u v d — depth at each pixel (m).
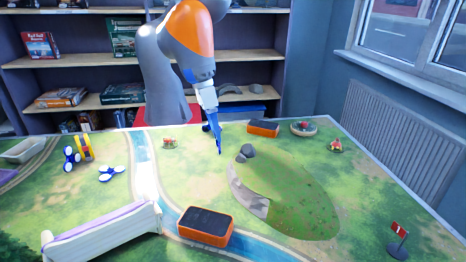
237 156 0.716
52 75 2.250
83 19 2.076
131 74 2.361
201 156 0.816
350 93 2.121
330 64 2.492
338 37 2.320
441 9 1.387
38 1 1.965
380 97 1.777
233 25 2.295
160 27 0.699
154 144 0.874
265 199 0.599
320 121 1.040
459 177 1.331
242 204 0.633
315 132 0.943
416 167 1.529
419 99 1.532
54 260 0.432
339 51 2.199
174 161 0.791
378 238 0.556
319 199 0.605
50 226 0.574
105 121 2.550
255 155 0.746
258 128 0.921
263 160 0.725
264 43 2.425
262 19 2.311
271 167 0.698
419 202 0.650
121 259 0.507
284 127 0.991
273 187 0.628
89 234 0.449
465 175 1.300
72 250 0.444
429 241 0.552
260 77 2.593
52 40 1.951
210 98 0.727
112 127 2.584
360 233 0.567
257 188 0.624
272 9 1.961
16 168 0.753
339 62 2.336
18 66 1.864
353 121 2.111
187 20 0.635
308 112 2.924
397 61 1.742
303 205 0.580
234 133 0.946
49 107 2.082
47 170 0.746
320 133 0.954
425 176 1.480
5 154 0.758
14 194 0.660
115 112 2.196
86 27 2.108
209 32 0.682
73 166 0.764
